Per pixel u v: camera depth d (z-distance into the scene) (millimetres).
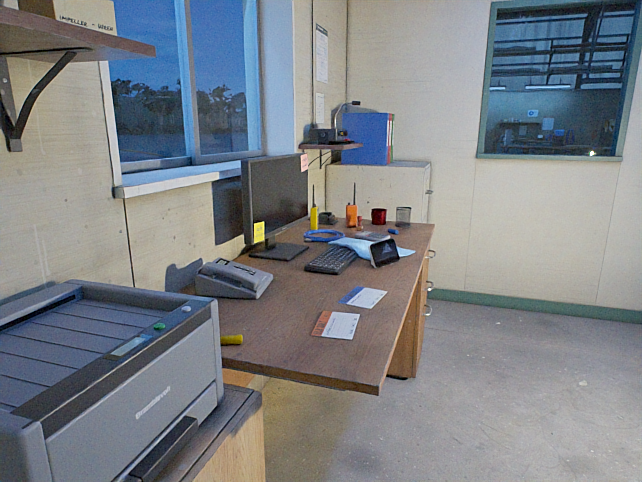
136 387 640
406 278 1483
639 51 2456
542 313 2965
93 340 736
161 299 853
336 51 2758
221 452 795
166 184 1238
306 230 2177
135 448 649
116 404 604
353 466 1622
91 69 1000
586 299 2878
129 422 632
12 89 831
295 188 1817
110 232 1095
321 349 1007
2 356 684
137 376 640
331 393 2068
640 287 2758
